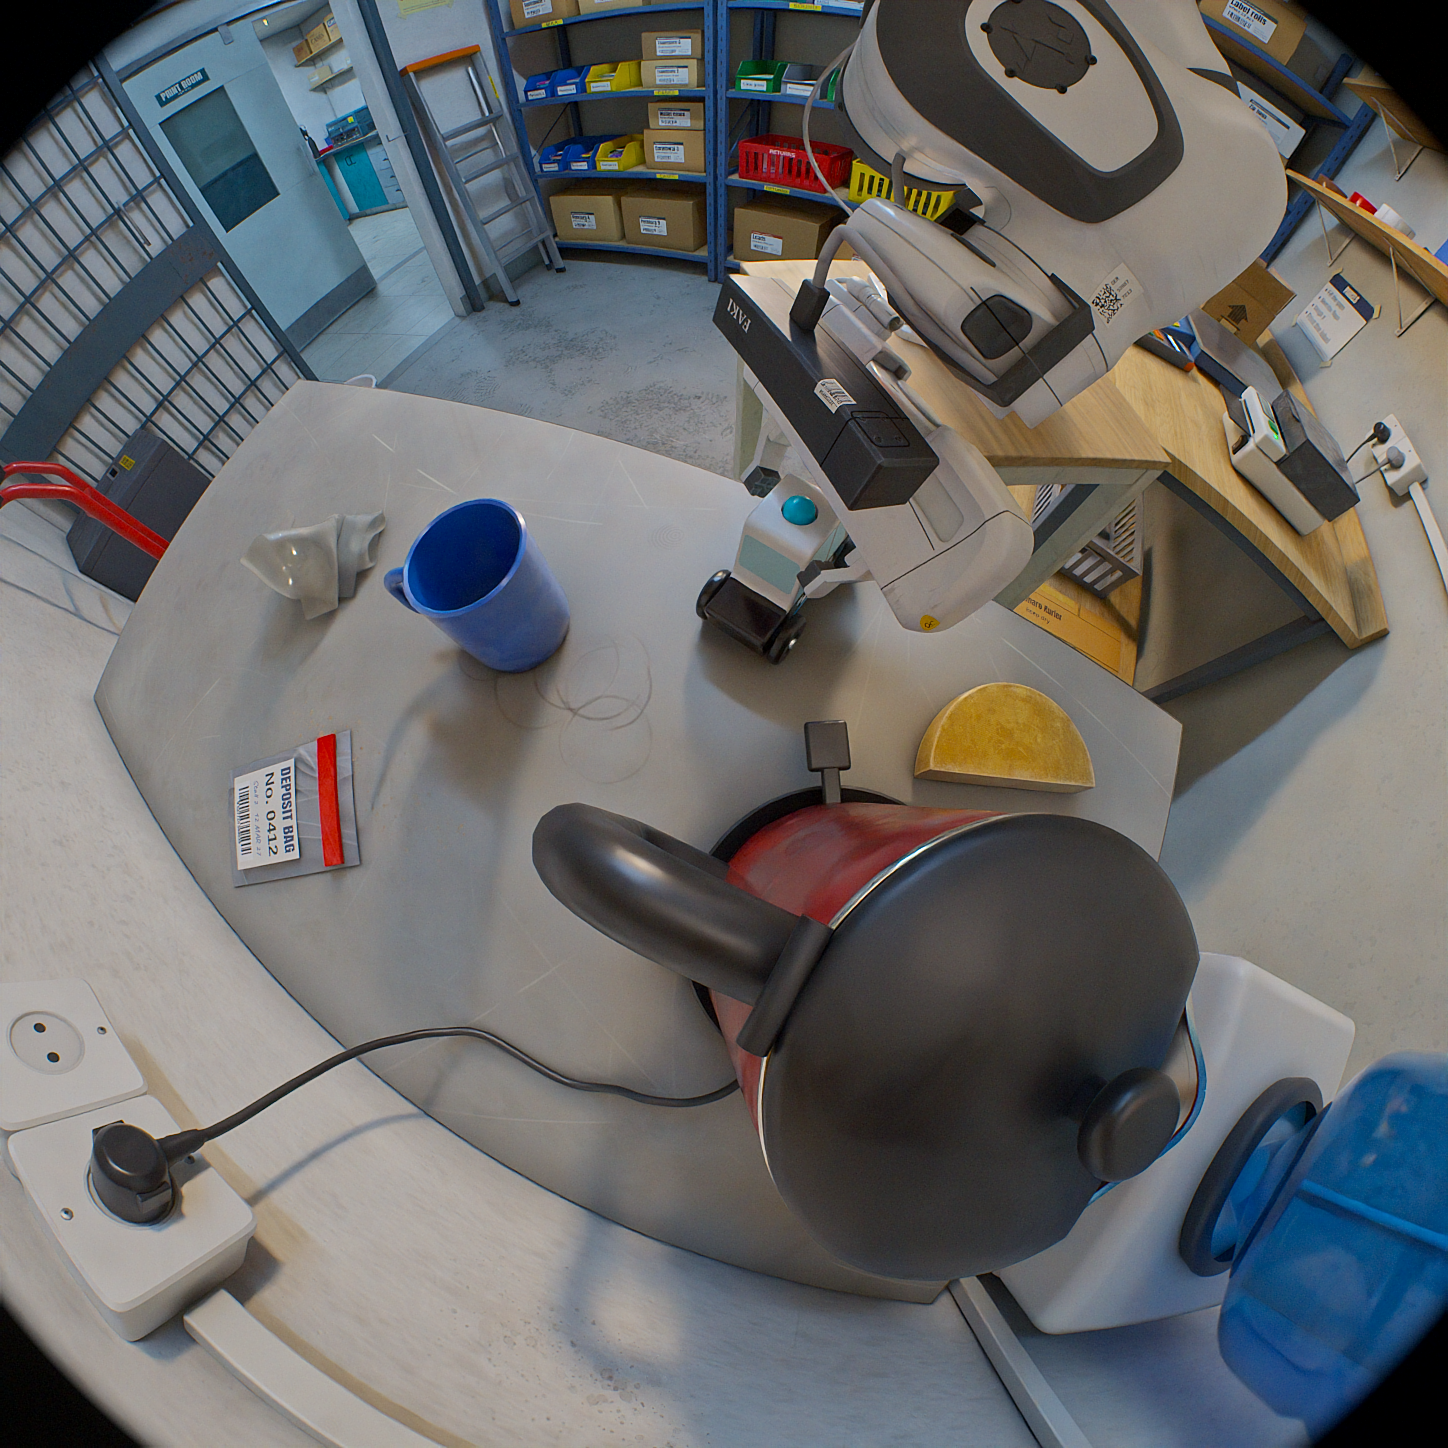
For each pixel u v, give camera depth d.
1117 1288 0.139
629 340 1.634
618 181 1.520
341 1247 0.112
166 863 0.261
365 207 2.383
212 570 0.355
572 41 0.780
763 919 0.099
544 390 1.557
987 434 0.359
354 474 0.377
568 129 1.290
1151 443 0.377
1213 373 0.497
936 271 0.101
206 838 0.287
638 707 0.319
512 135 1.049
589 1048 0.266
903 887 0.085
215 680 0.323
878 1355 0.152
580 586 0.341
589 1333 0.133
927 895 0.084
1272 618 0.627
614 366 1.588
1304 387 0.500
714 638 0.332
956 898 0.083
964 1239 0.062
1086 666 0.333
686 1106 0.242
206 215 0.702
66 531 0.590
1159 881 0.084
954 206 0.117
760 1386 0.120
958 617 0.213
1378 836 0.300
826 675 0.326
